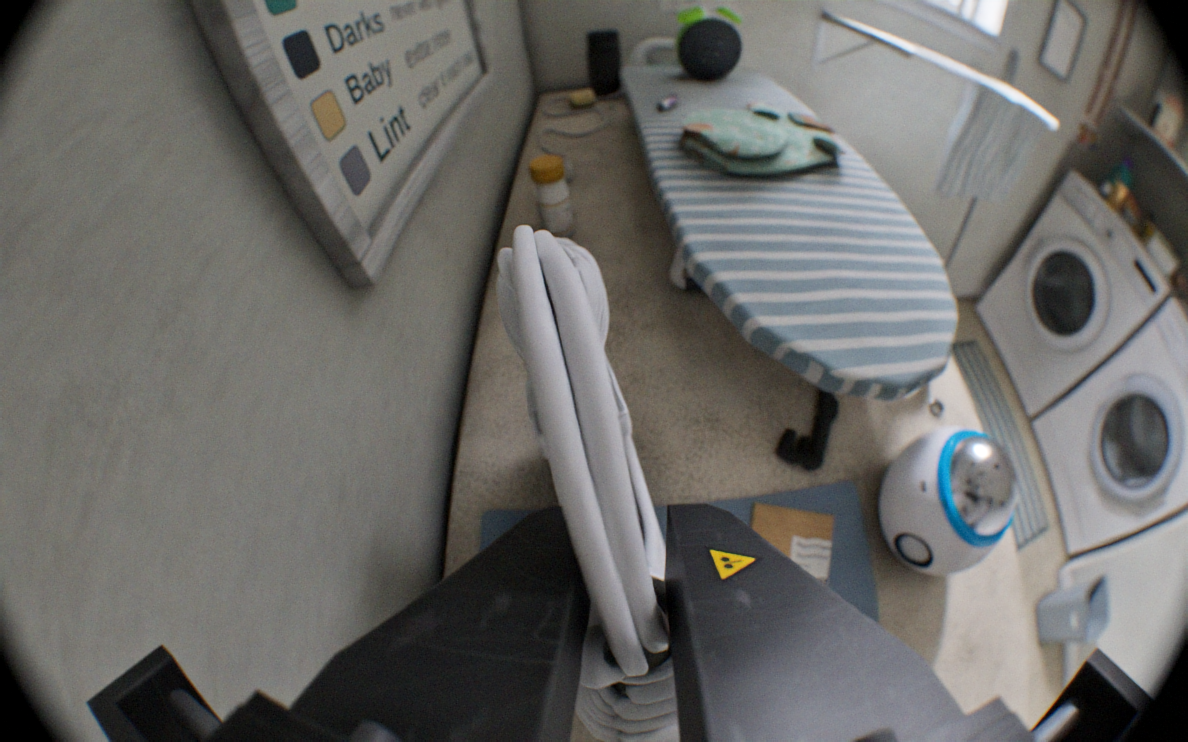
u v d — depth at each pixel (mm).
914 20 518
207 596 78
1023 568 689
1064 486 724
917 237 277
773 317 237
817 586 51
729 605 51
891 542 210
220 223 105
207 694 56
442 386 335
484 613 52
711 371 346
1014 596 163
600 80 726
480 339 393
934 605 191
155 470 71
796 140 345
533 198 537
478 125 437
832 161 358
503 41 534
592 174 562
